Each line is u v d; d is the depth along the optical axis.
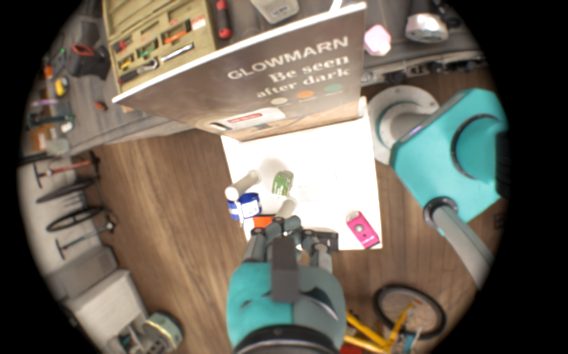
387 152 1.287
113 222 2.463
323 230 0.422
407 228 1.395
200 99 0.199
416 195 0.523
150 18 0.632
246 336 0.105
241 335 0.109
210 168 1.799
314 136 0.383
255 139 0.396
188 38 0.615
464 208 0.488
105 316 2.178
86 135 0.932
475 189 0.469
